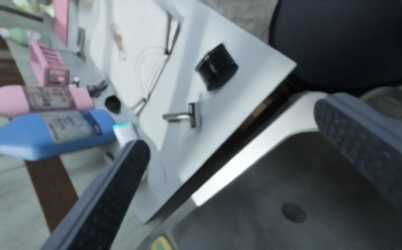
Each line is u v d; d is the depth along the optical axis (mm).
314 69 560
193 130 258
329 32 520
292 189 460
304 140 421
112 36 332
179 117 250
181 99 261
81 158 467
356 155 54
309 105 158
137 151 93
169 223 340
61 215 349
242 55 191
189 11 223
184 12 228
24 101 348
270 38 627
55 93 406
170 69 264
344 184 387
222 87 214
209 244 379
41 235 313
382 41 457
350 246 402
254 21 866
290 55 594
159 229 369
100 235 60
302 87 599
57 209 353
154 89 297
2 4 829
